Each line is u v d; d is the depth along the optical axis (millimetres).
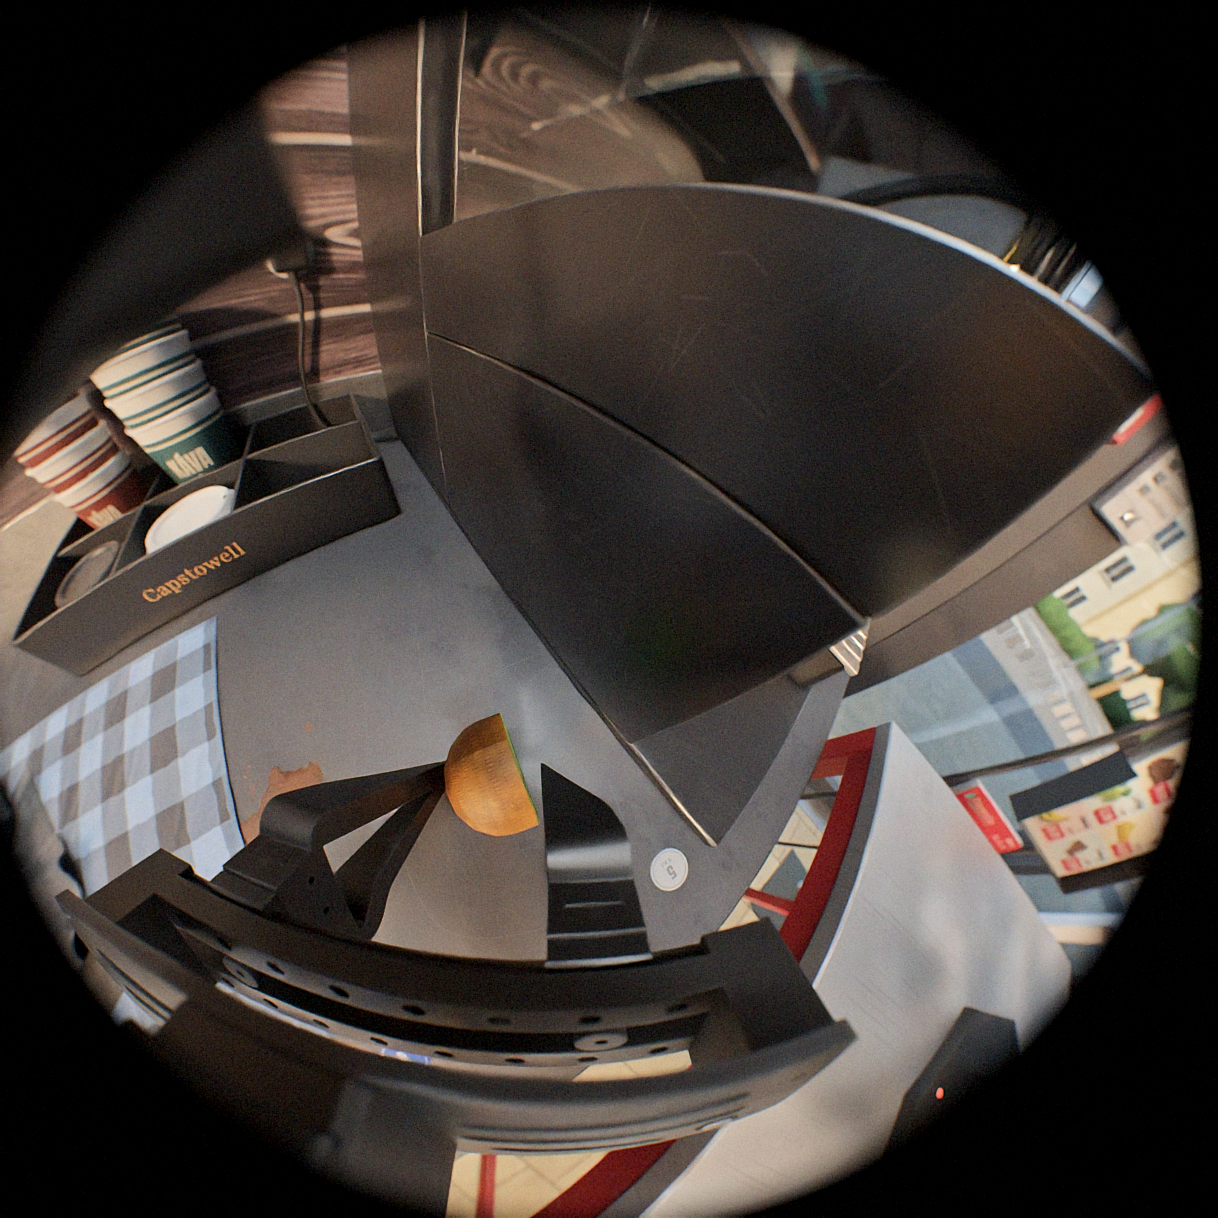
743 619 62
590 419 70
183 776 88
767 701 184
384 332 184
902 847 109
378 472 191
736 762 156
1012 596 283
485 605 200
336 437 217
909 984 61
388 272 123
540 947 97
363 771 125
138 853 56
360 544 208
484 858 116
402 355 169
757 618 59
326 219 117
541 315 62
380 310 169
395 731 141
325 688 143
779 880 769
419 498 253
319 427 259
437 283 89
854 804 143
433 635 179
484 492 153
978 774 244
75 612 66
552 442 87
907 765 143
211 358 137
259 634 148
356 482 184
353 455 241
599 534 91
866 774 154
